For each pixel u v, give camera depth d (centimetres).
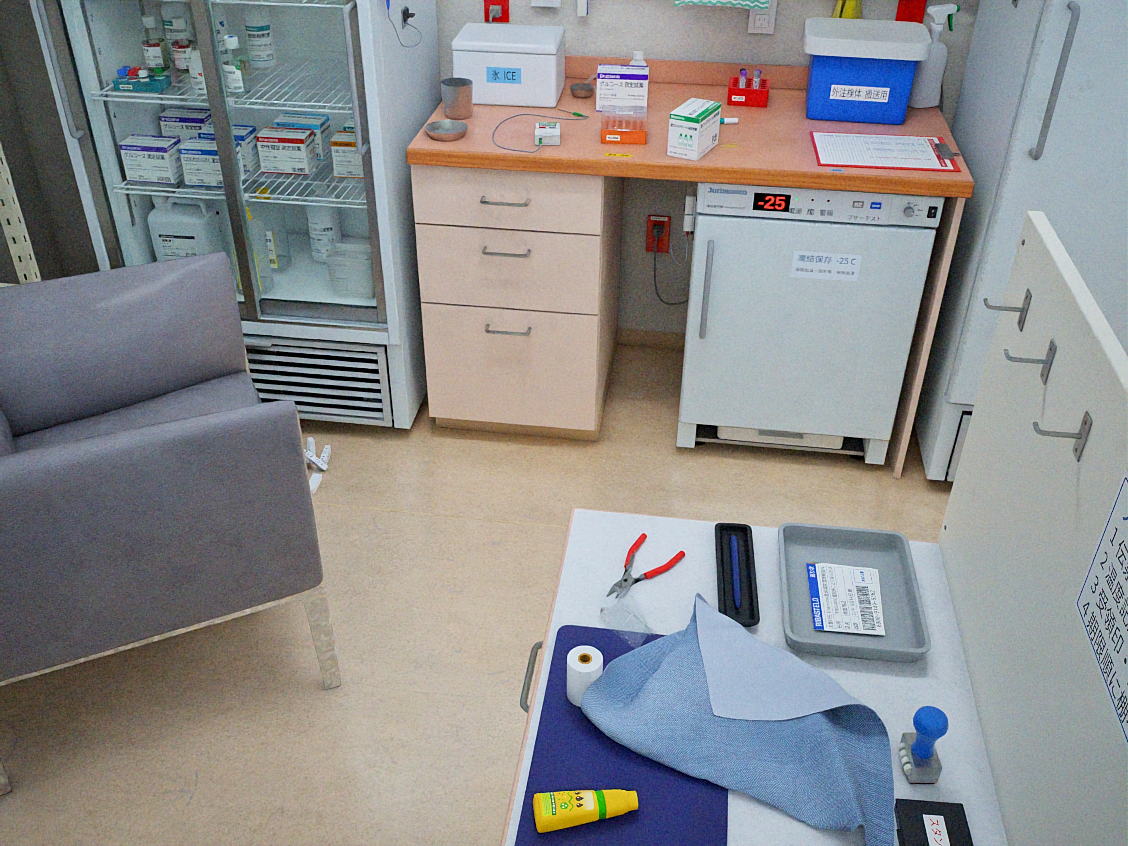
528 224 258.9
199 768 208.3
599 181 250.2
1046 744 97.9
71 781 205.6
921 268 251.9
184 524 186.4
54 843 194.5
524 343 277.9
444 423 304.8
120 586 187.3
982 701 118.2
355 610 244.6
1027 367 112.6
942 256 252.7
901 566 138.9
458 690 225.2
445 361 284.5
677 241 323.3
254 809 200.8
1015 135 226.5
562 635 128.8
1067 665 94.4
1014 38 232.8
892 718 119.2
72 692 223.9
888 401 273.3
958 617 130.8
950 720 119.0
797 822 108.1
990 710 115.1
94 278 223.9
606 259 278.1
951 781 112.3
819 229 250.1
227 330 238.9
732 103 278.6
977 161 255.3
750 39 287.6
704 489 283.1
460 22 295.9
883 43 254.0
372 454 294.9
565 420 289.8
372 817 199.6
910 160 245.7
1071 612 94.6
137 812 200.0
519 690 225.4
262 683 226.4
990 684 115.9
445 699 223.2
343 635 238.1
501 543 264.4
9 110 325.2
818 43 256.7
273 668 229.9
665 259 327.2
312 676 228.1
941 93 282.5
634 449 297.9
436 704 222.1
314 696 223.6
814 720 116.4
